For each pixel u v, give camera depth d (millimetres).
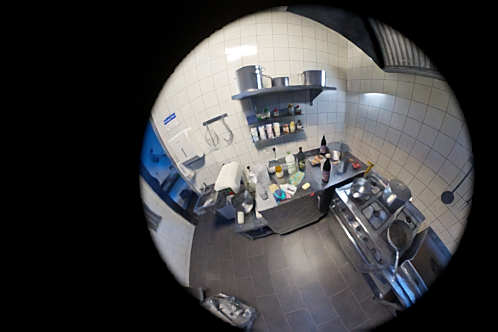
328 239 1291
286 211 914
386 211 682
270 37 381
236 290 630
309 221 1302
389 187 658
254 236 1203
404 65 275
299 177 1021
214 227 1325
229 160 964
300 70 703
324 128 1249
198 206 794
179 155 525
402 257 408
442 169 347
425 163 485
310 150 1350
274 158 1228
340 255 1090
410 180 652
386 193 690
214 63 340
